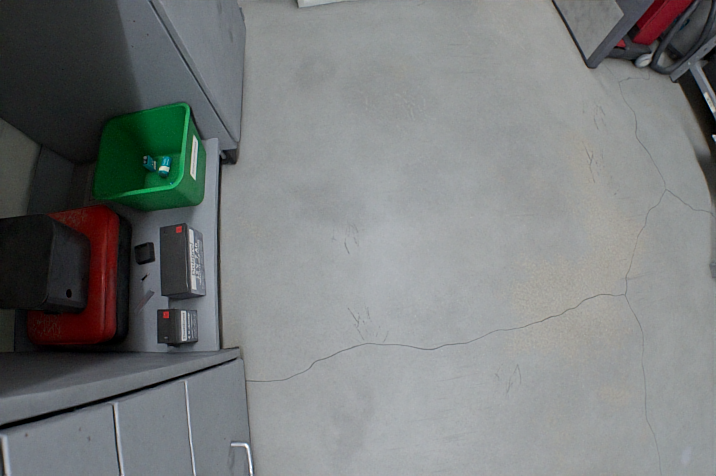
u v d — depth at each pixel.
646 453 0.714
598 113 1.017
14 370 0.302
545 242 0.900
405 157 0.979
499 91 1.040
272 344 0.850
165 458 0.344
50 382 0.253
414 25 1.126
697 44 0.884
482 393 0.800
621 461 0.716
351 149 0.990
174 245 0.653
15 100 0.526
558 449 0.744
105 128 0.650
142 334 0.697
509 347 0.828
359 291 0.881
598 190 0.939
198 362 0.526
